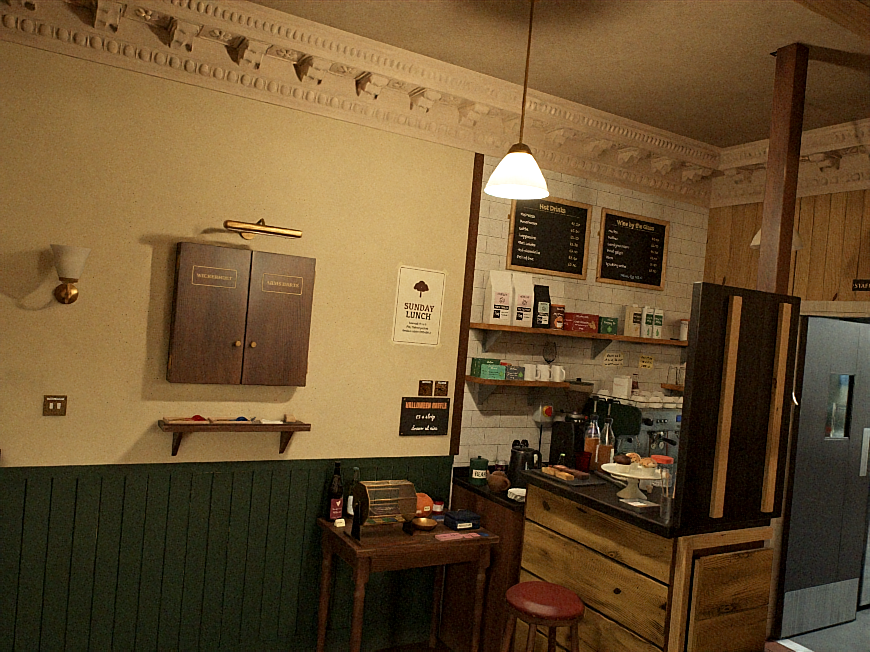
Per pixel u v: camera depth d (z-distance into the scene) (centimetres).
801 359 420.9
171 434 309.1
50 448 285.3
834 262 401.9
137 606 305.9
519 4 266.9
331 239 342.5
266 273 316.5
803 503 425.8
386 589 368.4
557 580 310.9
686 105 363.6
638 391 455.8
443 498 383.5
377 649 366.7
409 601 375.9
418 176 365.2
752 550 266.5
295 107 328.7
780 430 276.4
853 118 361.1
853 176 390.8
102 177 289.9
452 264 378.6
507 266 395.0
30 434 281.4
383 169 354.8
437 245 373.2
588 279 428.7
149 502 306.0
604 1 258.6
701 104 360.1
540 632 320.3
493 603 344.3
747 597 265.5
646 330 435.1
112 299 294.2
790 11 253.8
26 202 276.5
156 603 309.6
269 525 334.2
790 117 278.4
